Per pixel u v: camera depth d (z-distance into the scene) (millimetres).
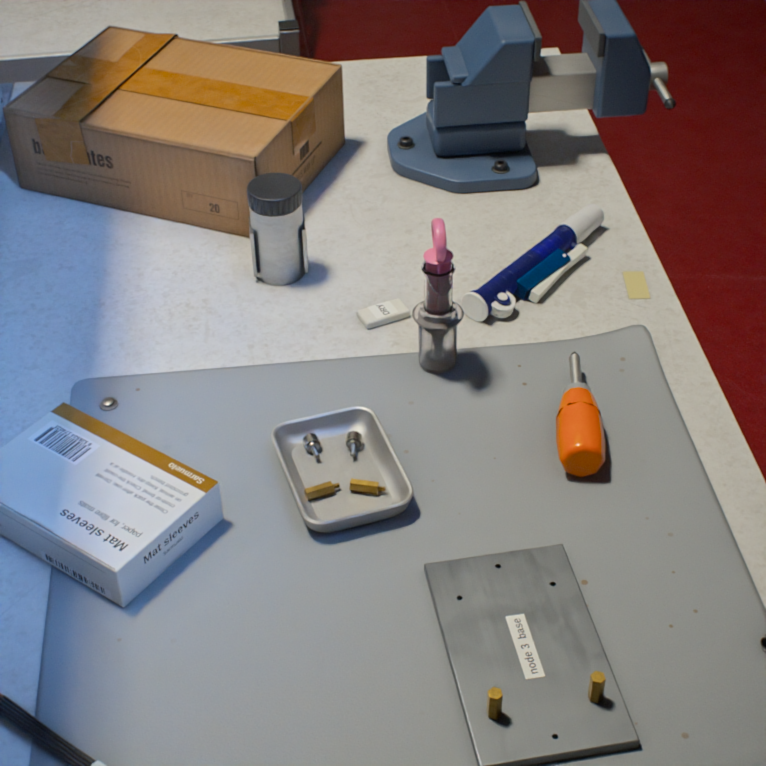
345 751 775
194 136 1173
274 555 896
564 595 855
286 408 1014
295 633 844
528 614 844
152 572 874
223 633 845
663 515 919
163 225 1219
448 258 984
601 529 910
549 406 1010
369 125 1357
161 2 1722
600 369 1043
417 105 1389
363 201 1245
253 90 1237
